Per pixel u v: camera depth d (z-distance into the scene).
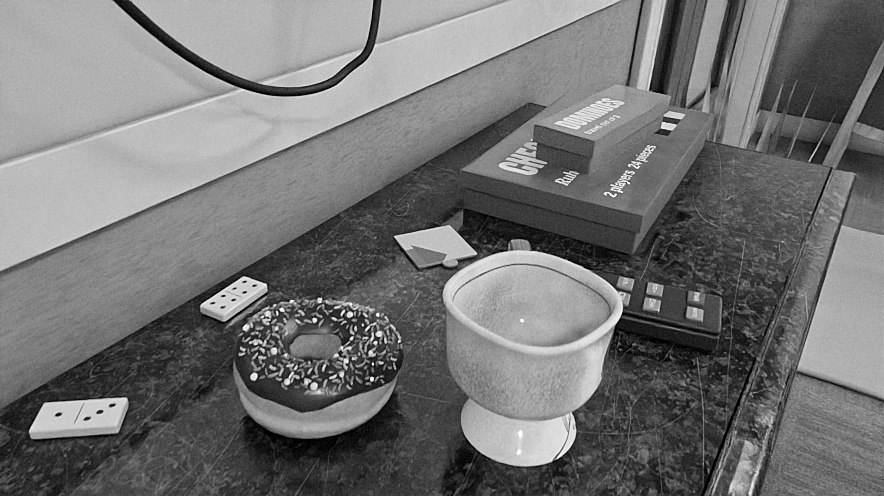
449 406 0.448
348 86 0.621
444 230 0.645
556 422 0.419
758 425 0.453
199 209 0.525
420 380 0.469
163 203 0.495
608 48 1.199
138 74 0.450
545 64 0.992
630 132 0.705
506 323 0.446
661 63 2.042
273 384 0.401
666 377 0.480
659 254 0.624
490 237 0.642
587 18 1.076
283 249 0.612
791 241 0.651
